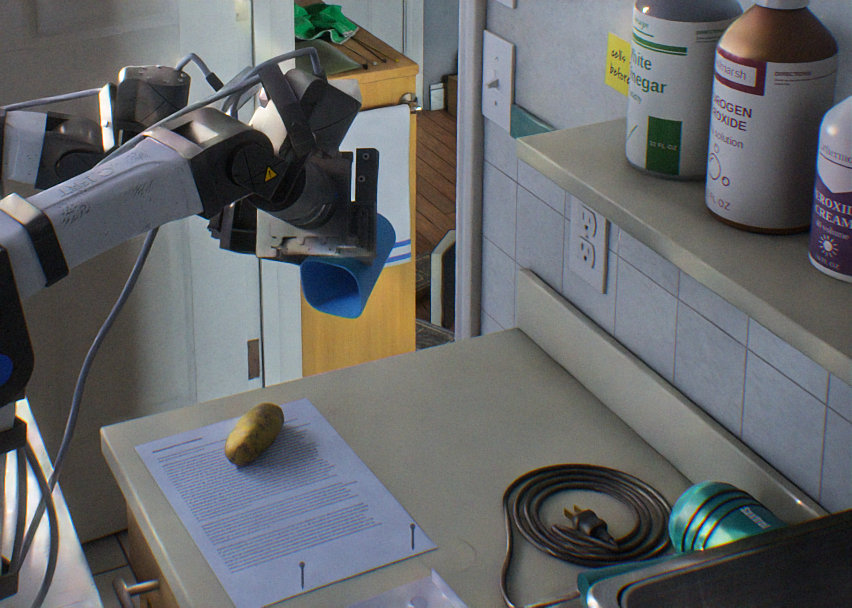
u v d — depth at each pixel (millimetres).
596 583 1045
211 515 1562
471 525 1540
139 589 1594
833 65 1210
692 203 1302
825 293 1152
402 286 3236
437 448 1665
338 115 1278
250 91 1476
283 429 1703
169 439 1690
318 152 1274
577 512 1550
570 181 1366
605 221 1699
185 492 1599
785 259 1204
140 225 1189
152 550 1556
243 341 2986
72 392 2848
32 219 1130
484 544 1513
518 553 1500
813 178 1233
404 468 1631
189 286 2895
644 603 1048
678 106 1320
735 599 1080
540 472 1618
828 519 1109
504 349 1858
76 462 2893
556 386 1779
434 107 5084
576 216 1755
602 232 1708
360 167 1389
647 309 1657
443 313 3667
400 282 3231
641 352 1682
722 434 1546
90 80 2672
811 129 1215
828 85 1211
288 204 1267
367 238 1366
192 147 1198
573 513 1557
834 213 1157
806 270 1186
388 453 1657
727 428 1558
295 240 1371
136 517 1605
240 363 2998
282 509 1568
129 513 1691
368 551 1504
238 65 2853
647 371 1656
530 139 1442
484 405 1743
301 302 3148
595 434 1687
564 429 1696
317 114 1274
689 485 1601
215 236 1477
